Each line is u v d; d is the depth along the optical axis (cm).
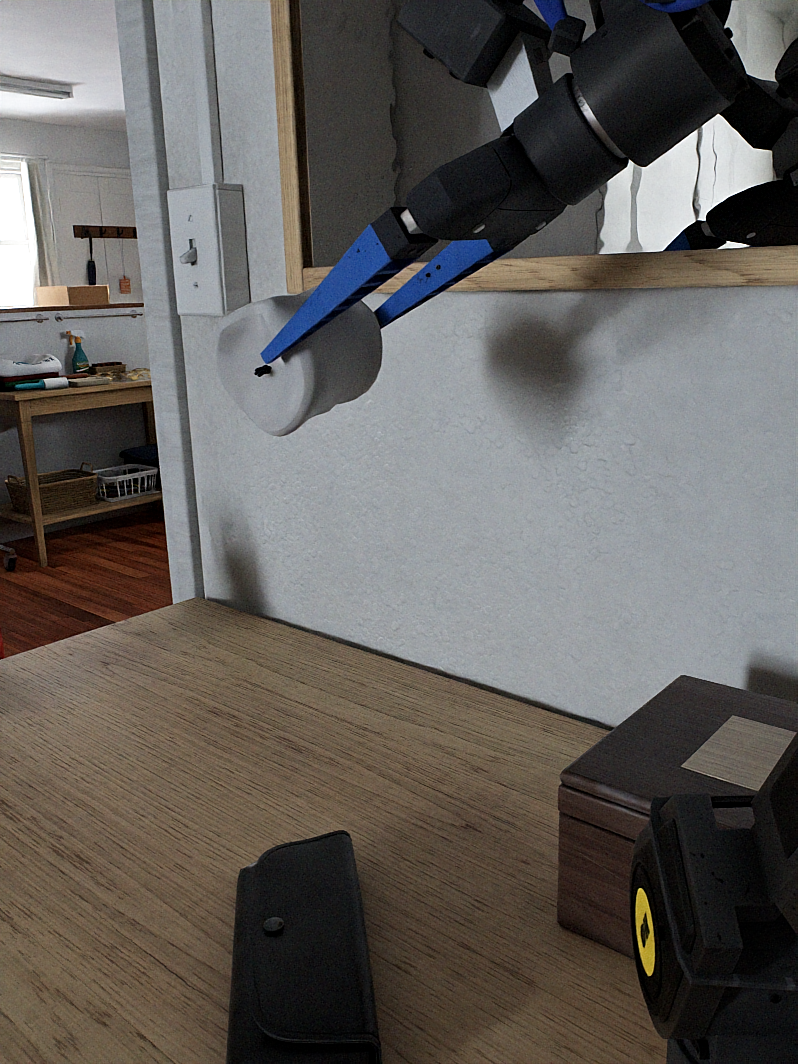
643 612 66.7
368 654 84.7
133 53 89.2
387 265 43.2
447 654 80.5
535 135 40.7
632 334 62.7
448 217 39.8
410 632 83.0
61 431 463.7
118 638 90.2
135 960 46.9
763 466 58.7
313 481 87.3
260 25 79.4
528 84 41.4
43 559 407.4
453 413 74.4
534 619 73.4
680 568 64.1
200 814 59.7
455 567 77.8
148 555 420.8
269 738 69.5
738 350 58.2
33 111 627.1
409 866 53.8
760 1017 27.2
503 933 48.1
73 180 694.5
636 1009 42.8
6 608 355.3
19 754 68.1
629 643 68.1
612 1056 40.3
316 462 86.4
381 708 73.9
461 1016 42.7
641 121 38.4
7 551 398.4
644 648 67.3
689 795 26.6
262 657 84.6
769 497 58.9
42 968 46.5
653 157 40.4
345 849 50.6
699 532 62.6
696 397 60.7
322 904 46.1
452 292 71.9
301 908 45.9
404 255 41.8
